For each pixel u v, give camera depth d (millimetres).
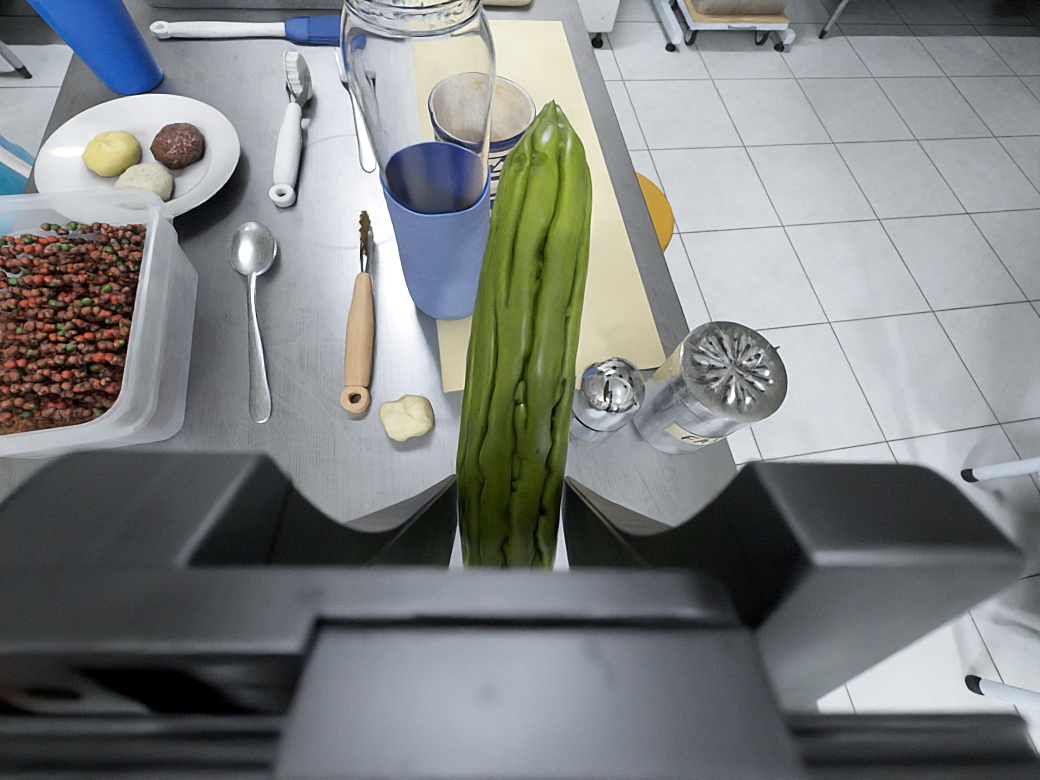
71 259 310
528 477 122
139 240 302
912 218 1747
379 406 335
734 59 2056
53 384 265
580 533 114
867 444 1337
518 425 119
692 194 1684
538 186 116
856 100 2021
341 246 389
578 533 117
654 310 394
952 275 1647
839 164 1834
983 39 2342
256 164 417
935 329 1538
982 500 1301
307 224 395
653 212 1092
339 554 55
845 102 2007
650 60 1992
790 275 1572
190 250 374
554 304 119
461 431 131
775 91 1989
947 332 1537
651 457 340
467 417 129
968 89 2143
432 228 260
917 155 1906
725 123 1868
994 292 1633
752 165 1781
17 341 288
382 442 325
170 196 388
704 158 1770
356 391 329
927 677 1099
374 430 327
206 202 394
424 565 99
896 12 2367
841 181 1794
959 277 1646
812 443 1321
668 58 2011
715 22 1933
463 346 359
